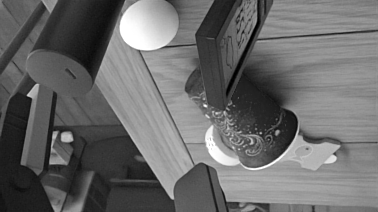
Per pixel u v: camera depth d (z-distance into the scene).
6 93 1.909
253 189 0.645
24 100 0.135
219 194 0.173
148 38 0.353
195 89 0.395
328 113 0.466
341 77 0.417
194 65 0.436
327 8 0.353
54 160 2.184
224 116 0.402
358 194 0.606
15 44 0.566
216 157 0.478
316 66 0.410
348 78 0.416
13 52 0.563
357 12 0.352
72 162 2.279
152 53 0.431
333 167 0.557
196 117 0.512
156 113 0.519
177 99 0.488
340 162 0.544
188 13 0.381
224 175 0.623
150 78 0.466
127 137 1.996
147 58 0.439
